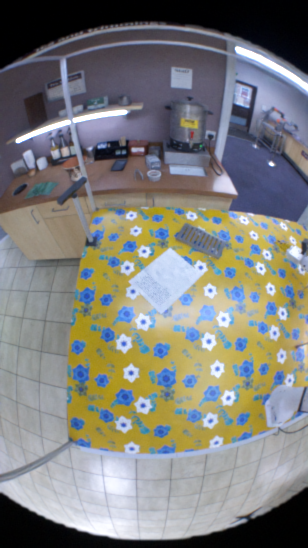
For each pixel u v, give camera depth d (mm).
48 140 1134
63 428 1144
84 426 591
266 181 2690
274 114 3145
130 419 618
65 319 1616
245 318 804
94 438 566
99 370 713
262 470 797
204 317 814
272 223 1089
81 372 706
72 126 592
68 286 1766
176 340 772
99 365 723
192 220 1071
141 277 905
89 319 814
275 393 605
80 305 843
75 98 814
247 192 2457
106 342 769
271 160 3082
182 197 1149
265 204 2351
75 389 670
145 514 589
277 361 697
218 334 777
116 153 1237
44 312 1642
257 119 3365
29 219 1259
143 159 1235
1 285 1776
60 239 1519
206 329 789
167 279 899
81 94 790
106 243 1000
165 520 493
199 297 857
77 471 910
